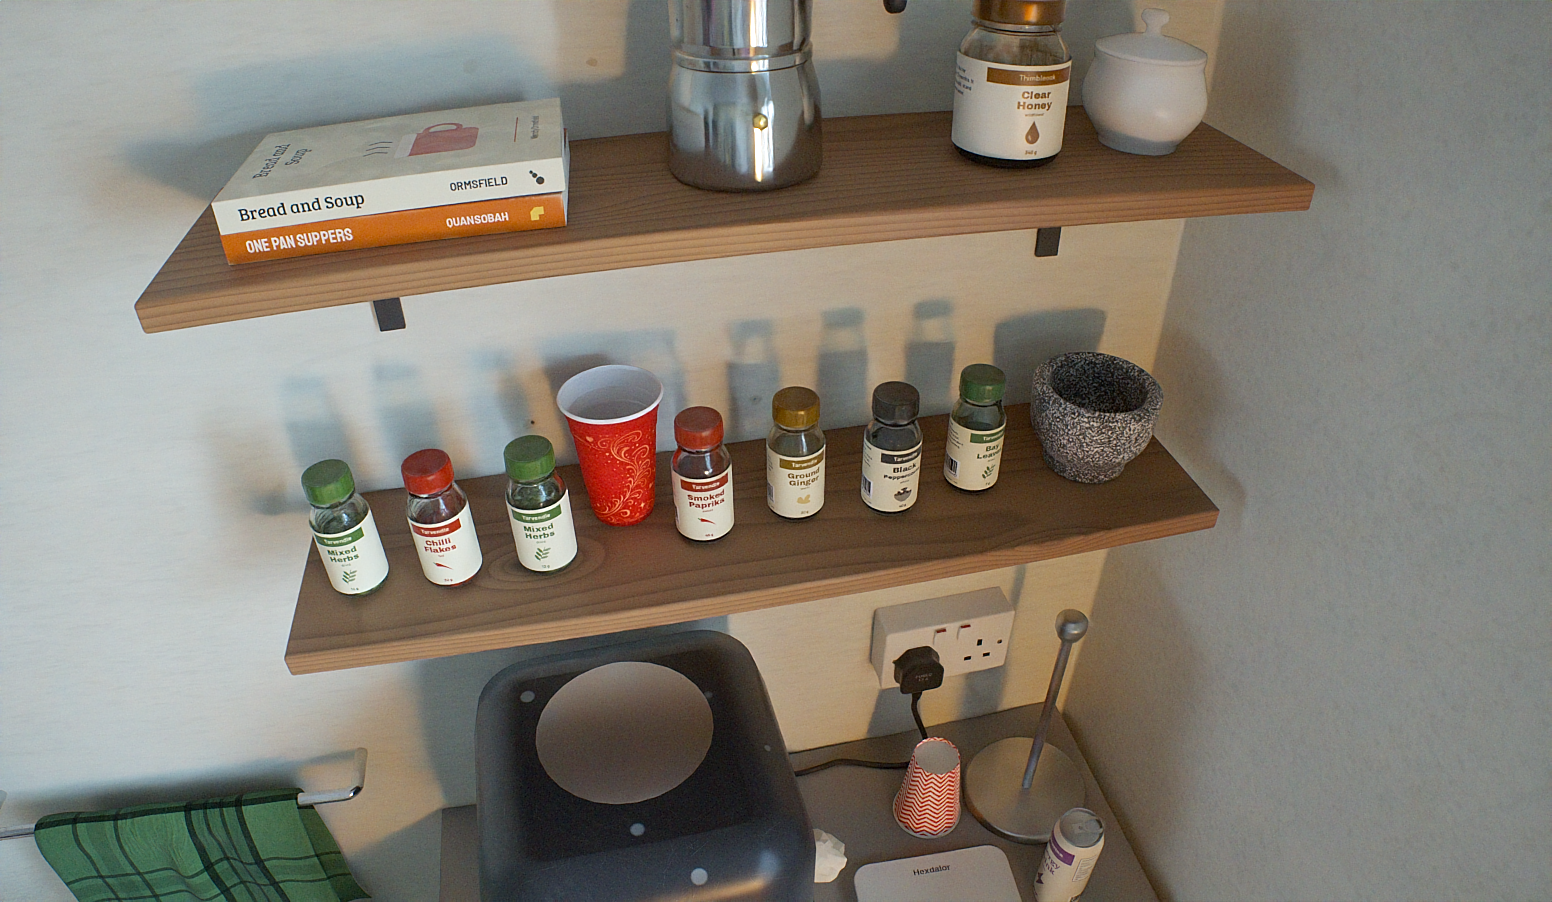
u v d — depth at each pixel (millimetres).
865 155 624
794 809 729
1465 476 538
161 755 944
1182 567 883
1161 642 935
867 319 807
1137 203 571
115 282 659
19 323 659
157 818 907
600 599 695
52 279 646
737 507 776
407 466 658
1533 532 493
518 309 741
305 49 599
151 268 659
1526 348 484
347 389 749
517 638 679
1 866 1003
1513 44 463
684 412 702
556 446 819
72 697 876
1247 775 801
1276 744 757
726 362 804
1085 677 1116
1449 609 560
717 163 561
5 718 875
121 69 579
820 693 1074
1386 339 591
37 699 869
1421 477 574
